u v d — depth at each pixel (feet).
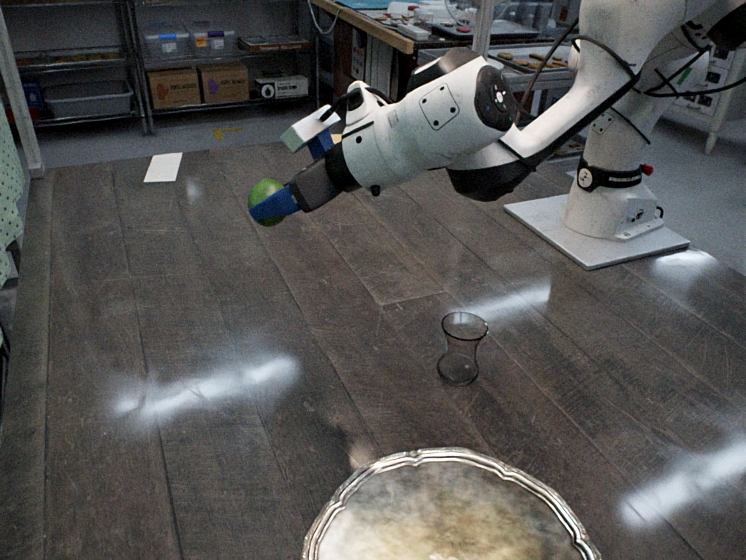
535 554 1.904
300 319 3.038
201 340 2.862
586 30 2.190
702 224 10.003
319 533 1.922
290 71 14.771
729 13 2.275
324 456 2.295
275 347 2.841
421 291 3.303
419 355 2.834
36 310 3.010
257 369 2.703
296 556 1.936
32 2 10.426
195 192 4.284
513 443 2.388
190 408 2.480
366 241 3.764
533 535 1.962
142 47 12.980
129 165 4.665
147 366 2.689
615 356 2.884
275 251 3.612
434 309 3.161
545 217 4.073
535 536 1.959
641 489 2.216
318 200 2.203
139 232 3.748
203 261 3.481
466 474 2.167
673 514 2.125
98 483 2.142
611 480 2.247
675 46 2.952
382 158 2.050
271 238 3.748
